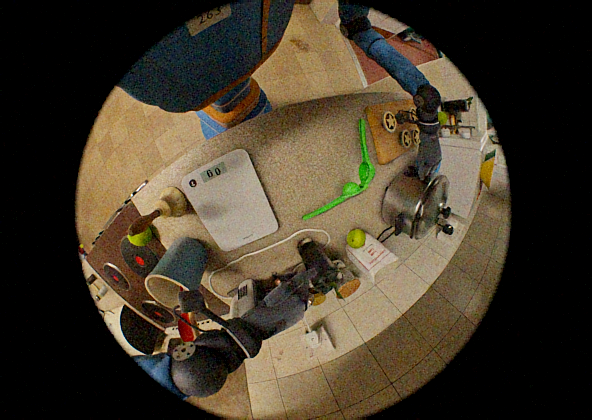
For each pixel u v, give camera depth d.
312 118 0.286
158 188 0.239
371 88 0.849
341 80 0.983
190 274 0.225
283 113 0.265
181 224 0.288
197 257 0.276
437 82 0.356
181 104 0.178
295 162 0.317
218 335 0.110
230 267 0.375
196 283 0.232
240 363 0.105
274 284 0.451
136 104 0.537
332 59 0.866
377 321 0.304
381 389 0.130
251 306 0.310
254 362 0.297
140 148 0.716
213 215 0.290
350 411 0.106
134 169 0.753
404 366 0.154
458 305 0.185
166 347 0.341
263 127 0.267
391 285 0.381
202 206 0.275
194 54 0.094
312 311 0.425
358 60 0.903
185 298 0.093
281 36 0.186
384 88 0.742
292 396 0.180
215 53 0.118
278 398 0.178
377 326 0.291
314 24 0.636
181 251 0.248
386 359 0.196
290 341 0.347
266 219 0.332
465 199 0.314
